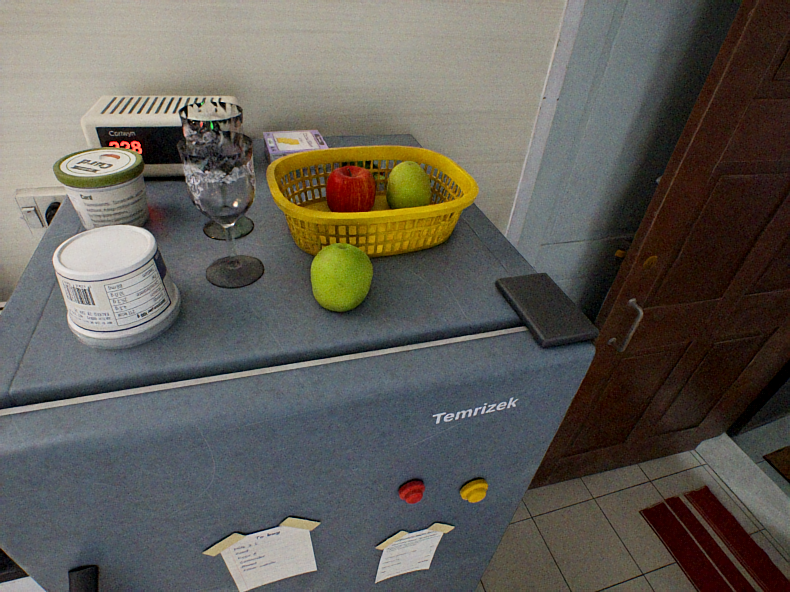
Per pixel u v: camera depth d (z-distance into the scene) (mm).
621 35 1023
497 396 474
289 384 410
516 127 1072
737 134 986
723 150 1003
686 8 1028
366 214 505
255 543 515
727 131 973
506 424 516
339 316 482
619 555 1695
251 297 495
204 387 400
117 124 630
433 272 558
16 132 790
